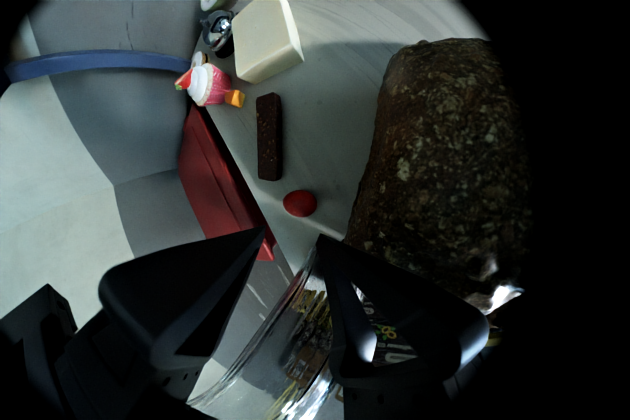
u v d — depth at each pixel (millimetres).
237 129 163
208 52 137
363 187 58
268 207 171
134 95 183
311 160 108
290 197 112
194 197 467
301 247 150
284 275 825
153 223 484
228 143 187
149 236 453
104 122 177
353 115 66
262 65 78
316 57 60
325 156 97
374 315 356
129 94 171
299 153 114
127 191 444
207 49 135
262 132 121
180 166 514
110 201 377
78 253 213
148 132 324
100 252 286
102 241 307
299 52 60
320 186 110
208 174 311
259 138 127
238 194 256
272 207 166
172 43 123
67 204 222
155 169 534
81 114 108
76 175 204
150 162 466
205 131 268
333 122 80
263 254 259
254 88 118
